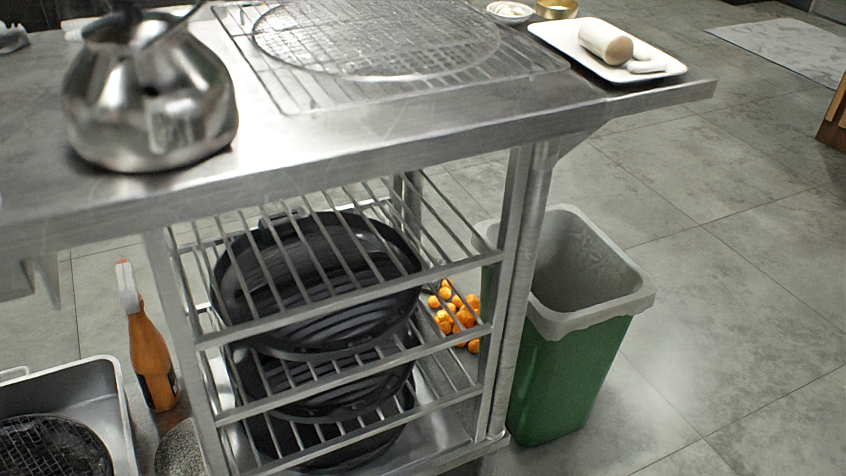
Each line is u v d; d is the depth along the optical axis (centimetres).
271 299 93.3
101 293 166.8
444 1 88.8
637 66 83.7
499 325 94.7
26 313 159.8
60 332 155.3
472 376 150.3
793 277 184.4
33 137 60.4
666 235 198.1
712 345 161.5
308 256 100.6
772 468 133.5
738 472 132.5
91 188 54.0
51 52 76.8
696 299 175.1
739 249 194.0
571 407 130.8
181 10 87.0
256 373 101.6
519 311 94.4
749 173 230.6
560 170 226.2
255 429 110.0
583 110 72.0
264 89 65.6
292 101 68.6
